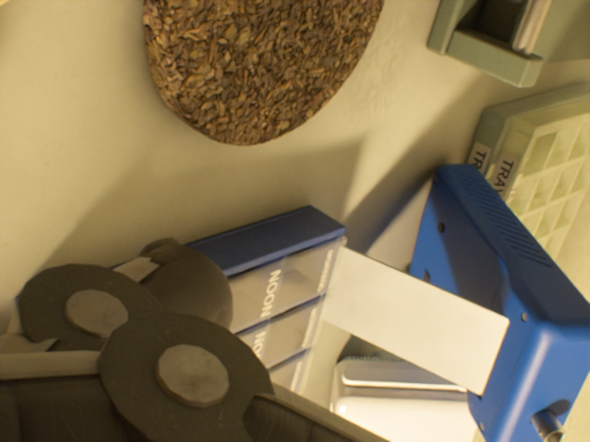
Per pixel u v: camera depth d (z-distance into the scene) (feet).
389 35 1.114
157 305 0.337
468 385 1.252
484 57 1.132
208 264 0.381
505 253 1.195
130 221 0.910
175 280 0.358
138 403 0.200
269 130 0.946
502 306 1.167
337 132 1.139
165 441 0.195
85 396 0.196
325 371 1.521
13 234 0.794
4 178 0.752
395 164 1.316
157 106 0.853
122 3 0.753
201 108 0.839
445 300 1.198
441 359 1.256
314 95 0.976
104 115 0.805
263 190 1.074
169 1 0.739
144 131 0.857
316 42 0.931
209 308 0.365
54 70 0.734
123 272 0.355
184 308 0.351
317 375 1.503
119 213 0.891
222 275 0.386
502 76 1.119
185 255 0.378
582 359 1.099
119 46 0.776
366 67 1.111
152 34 0.769
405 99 1.235
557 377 1.116
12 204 0.774
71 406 0.192
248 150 1.007
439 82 1.289
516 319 1.124
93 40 0.749
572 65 1.683
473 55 1.143
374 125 1.205
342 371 1.493
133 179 0.880
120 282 0.339
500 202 1.314
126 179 0.872
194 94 0.820
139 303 0.333
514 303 1.127
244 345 0.235
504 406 1.169
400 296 1.240
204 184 0.976
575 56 1.419
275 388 0.229
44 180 0.789
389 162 1.298
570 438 2.162
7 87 0.706
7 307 0.836
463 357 1.231
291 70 0.919
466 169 1.397
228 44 0.824
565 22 1.312
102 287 0.332
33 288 0.314
